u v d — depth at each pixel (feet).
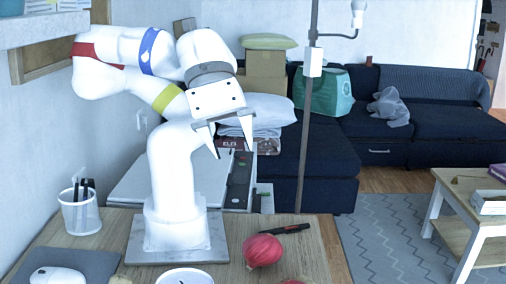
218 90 1.952
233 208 3.299
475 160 9.142
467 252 4.997
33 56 2.542
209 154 4.335
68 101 3.262
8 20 1.286
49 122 2.939
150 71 2.272
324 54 11.331
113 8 4.146
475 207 4.913
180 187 2.441
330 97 8.901
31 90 2.636
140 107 5.511
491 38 15.700
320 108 9.191
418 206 7.701
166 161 2.341
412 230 6.842
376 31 11.037
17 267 2.250
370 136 8.901
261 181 6.894
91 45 2.218
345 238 6.620
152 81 2.695
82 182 3.491
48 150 2.935
